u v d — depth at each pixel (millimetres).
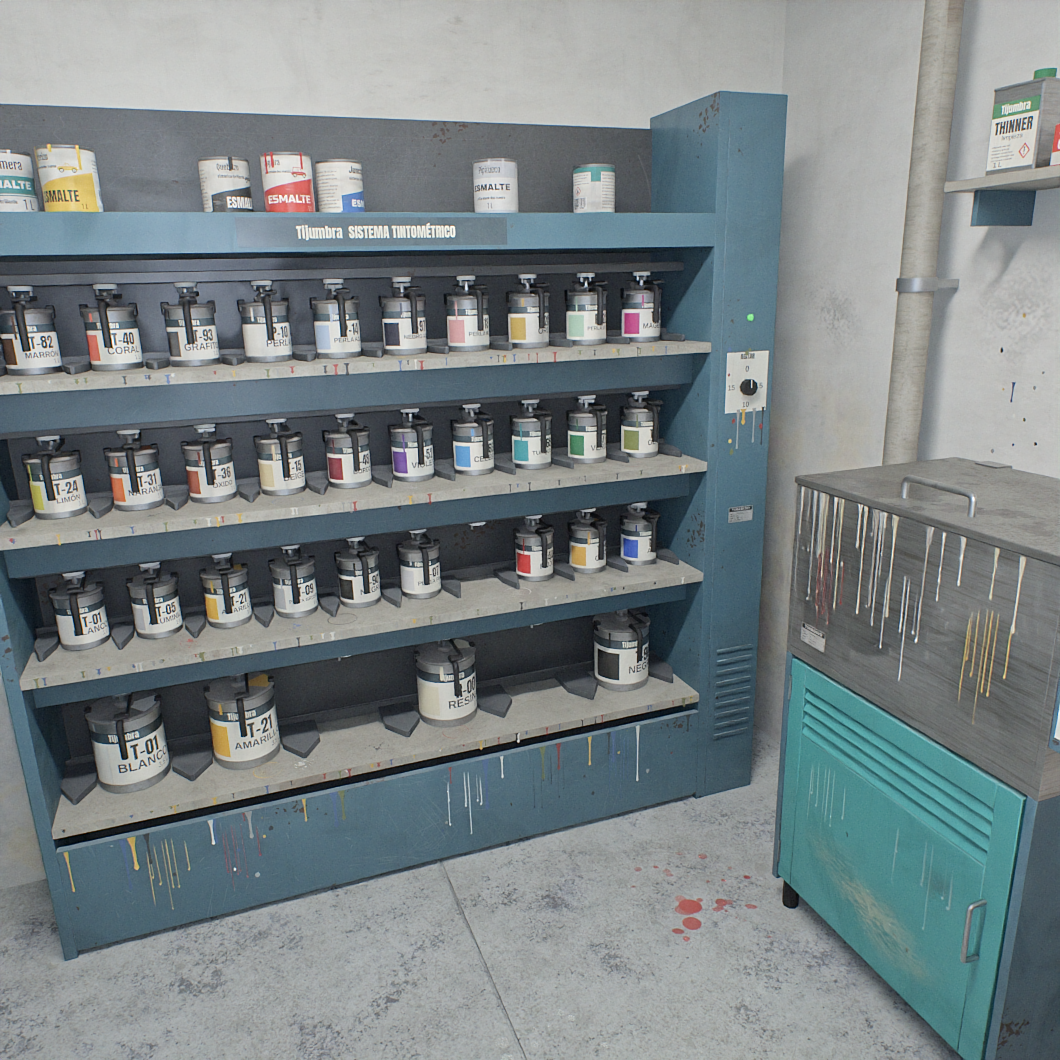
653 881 2265
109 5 1891
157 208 2006
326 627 2094
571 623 2698
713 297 2198
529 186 2298
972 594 1463
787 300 2596
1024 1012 1537
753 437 2351
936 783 1596
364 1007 1892
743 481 2378
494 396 2154
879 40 2138
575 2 2236
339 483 2122
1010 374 1905
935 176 1870
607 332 2375
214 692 2170
